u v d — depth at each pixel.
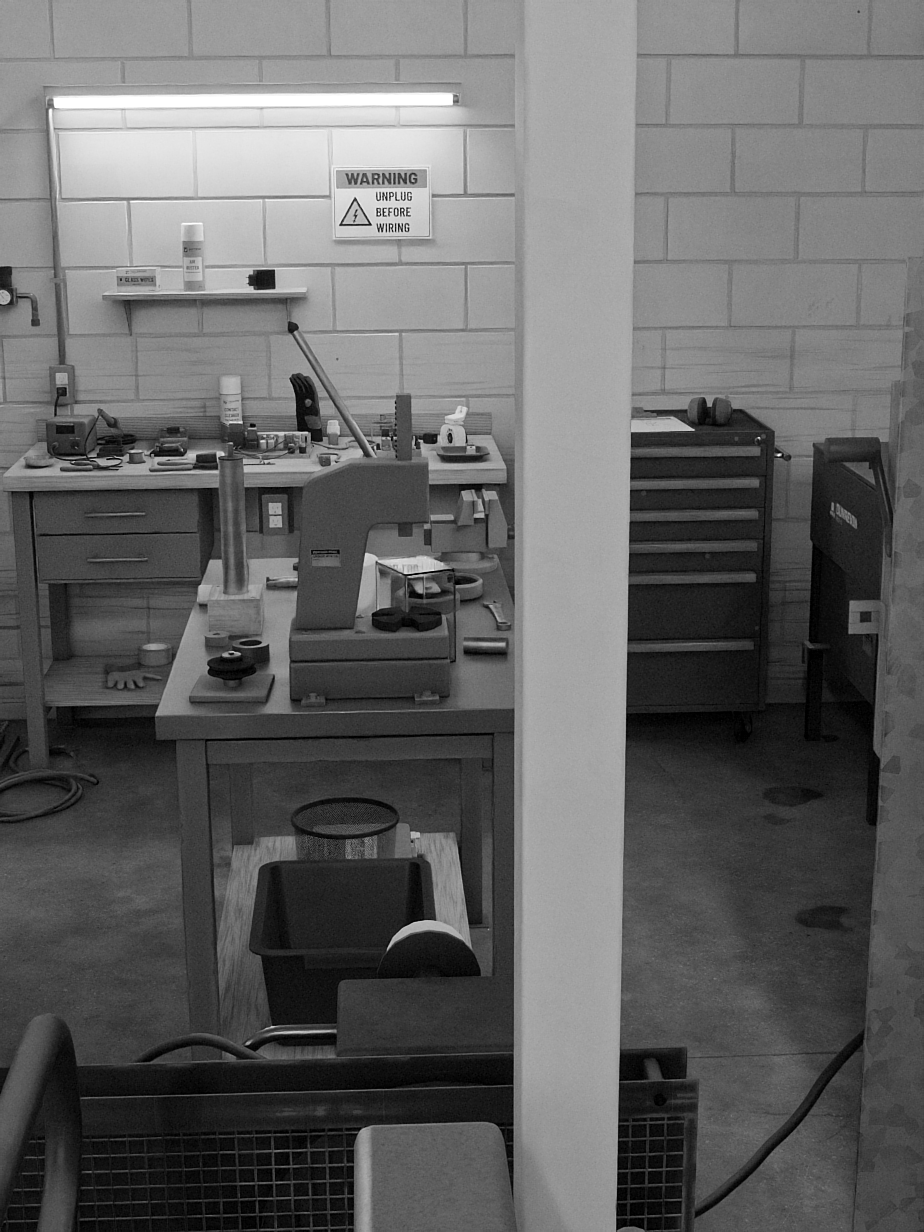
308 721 3.056
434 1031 1.778
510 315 5.671
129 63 5.423
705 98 5.539
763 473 5.365
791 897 4.498
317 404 5.582
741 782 5.301
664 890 4.546
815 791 5.224
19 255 5.545
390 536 5.825
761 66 5.524
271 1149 1.638
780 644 5.989
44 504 5.171
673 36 5.487
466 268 5.632
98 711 5.917
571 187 0.983
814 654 5.588
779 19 5.491
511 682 3.211
